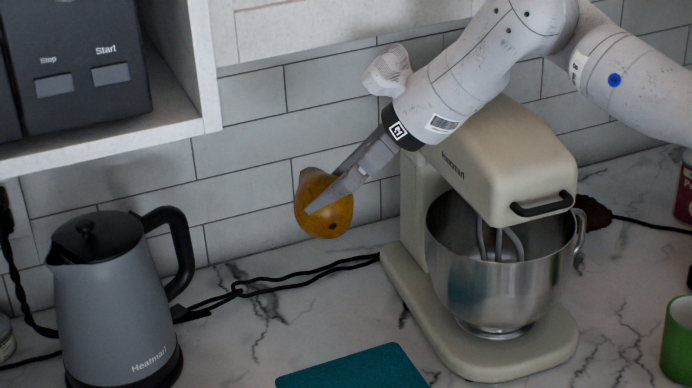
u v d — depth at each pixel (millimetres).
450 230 1363
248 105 1421
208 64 853
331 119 1490
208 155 1435
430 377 1290
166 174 1422
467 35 932
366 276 1492
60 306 1201
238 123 1430
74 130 864
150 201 1433
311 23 1031
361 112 1506
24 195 1349
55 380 1315
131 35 813
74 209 1392
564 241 1310
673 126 799
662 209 1621
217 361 1335
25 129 819
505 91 1598
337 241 1578
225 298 1458
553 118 1668
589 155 1745
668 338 1241
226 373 1313
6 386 1308
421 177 1372
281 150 1481
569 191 1162
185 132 876
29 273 1411
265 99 1427
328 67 1444
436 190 1390
